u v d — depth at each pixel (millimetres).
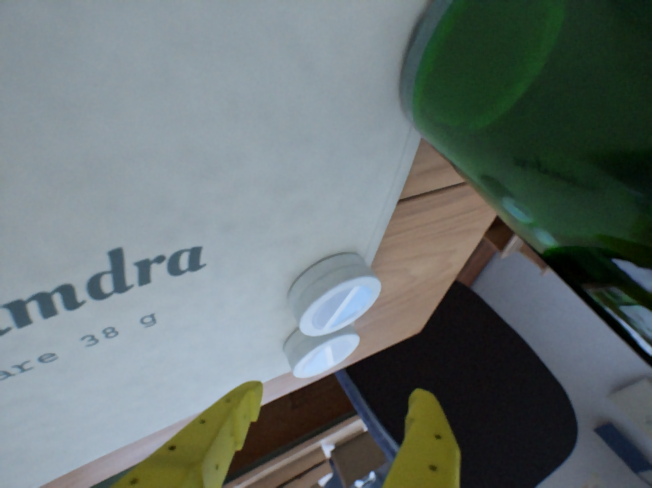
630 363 2077
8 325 117
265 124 108
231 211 127
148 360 170
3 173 85
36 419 162
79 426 183
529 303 2566
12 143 82
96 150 91
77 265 113
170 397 207
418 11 104
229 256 144
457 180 185
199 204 118
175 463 78
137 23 76
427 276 263
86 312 129
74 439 190
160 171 103
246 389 107
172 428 245
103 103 84
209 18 82
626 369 2105
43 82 76
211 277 148
